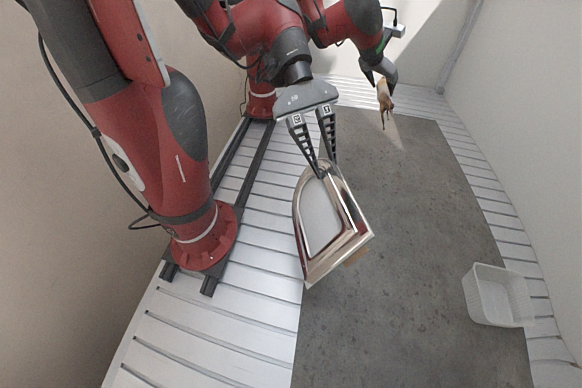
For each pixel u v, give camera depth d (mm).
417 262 496
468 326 392
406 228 560
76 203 483
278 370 368
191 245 428
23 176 339
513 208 591
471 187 655
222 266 466
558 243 395
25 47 289
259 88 804
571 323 307
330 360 376
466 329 389
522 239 515
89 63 171
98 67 180
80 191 491
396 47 1073
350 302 444
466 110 901
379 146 799
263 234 559
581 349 285
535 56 497
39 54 327
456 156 762
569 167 377
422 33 984
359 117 939
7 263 301
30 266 362
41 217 391
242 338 403
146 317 422
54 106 391
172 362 371
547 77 452
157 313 429
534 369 298
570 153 374
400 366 361
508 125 643
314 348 390
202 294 459
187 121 290
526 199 543
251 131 874
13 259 317
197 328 413
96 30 165
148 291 462
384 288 460
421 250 516
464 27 885
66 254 462
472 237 532
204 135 324
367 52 491
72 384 454
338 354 382
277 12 320
